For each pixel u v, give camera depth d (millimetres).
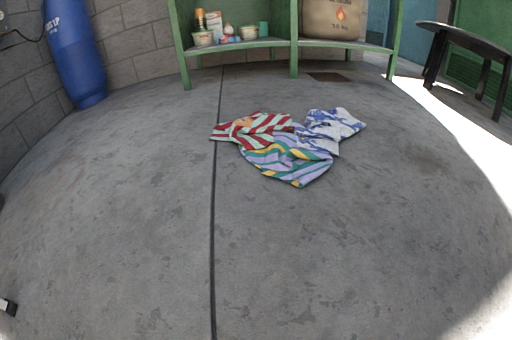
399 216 273
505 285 126
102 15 803
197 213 312
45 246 248
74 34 655
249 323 186
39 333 125
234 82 852
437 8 972
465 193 283
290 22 679
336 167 374
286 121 490
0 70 365
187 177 379
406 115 553
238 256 253
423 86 858
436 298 165
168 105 707
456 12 775
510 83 602
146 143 498
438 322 141
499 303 113
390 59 813
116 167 426
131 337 163
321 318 183
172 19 606
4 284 159
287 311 194
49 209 324
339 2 713
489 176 307
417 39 1537
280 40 756
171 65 1165
